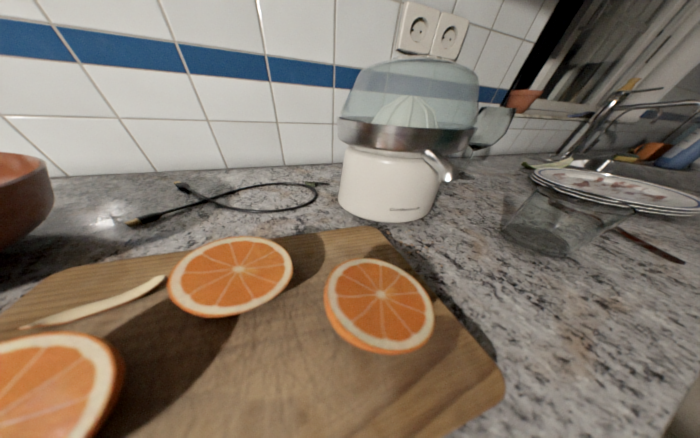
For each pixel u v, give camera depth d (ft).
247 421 0.310
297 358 0.390
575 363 0.450
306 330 0.438
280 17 1.069
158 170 1.354
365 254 0.674
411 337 0.357
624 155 2.870
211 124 1.285
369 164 0.749
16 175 0.721
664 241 0.948
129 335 0.408
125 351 0.383
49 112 1.003
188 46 1.021
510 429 0.349
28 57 0.874
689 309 0.603
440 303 0.520
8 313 0.433
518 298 0.601
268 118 1.381
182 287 0.399
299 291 0.527
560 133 2.904
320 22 1.141
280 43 1.140
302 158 1.682
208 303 0.390
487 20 1.464
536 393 0.397
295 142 1.566
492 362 0.404
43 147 1.080
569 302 0.599
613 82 3.125
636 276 0.719
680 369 0.452
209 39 1.031
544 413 0.371
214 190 1.157
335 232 0.779
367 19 1.208
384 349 0.323
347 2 1.125
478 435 0.341
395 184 0.764
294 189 1.240
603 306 0.594
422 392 0.354
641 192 1.423
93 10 0.853
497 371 0.390
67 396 0.260
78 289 0.494
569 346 0.483
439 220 1.000
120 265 0.569
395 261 0.652
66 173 1.189
